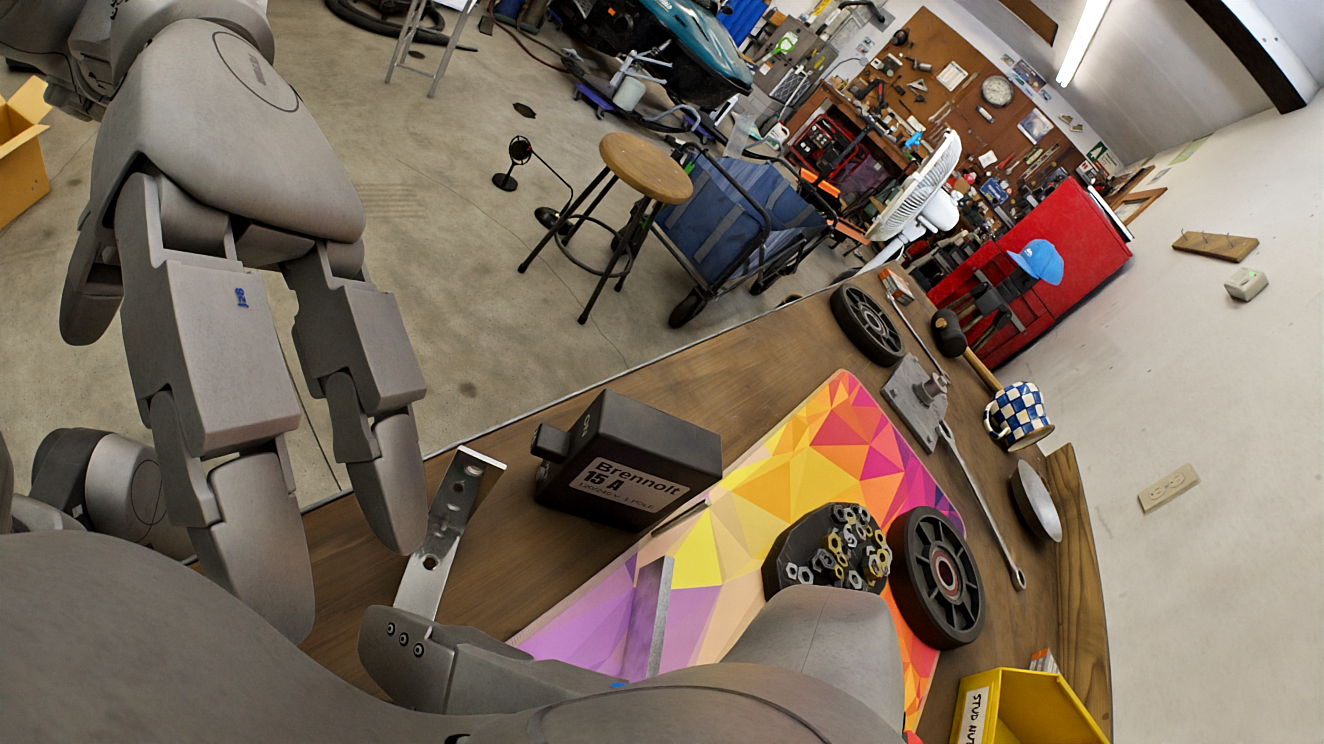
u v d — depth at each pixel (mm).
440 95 2005
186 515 57
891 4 4442
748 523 302
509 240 1694
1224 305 714
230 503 63
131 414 629
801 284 3032
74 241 636
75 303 86
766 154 4685
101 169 52
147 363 56
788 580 271
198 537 58
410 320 1252
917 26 4360
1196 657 285
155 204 57
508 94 2386
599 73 3438
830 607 97
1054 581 575
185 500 57
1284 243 592
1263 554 292
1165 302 1008
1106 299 1459
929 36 4328
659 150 1534
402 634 97
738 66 2874
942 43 4277
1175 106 1896
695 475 208
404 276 1321
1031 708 296
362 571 163
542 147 2233
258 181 80
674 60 2823
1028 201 1674
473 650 88
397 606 162
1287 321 476
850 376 518
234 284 72
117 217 55
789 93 5096
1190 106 1728
